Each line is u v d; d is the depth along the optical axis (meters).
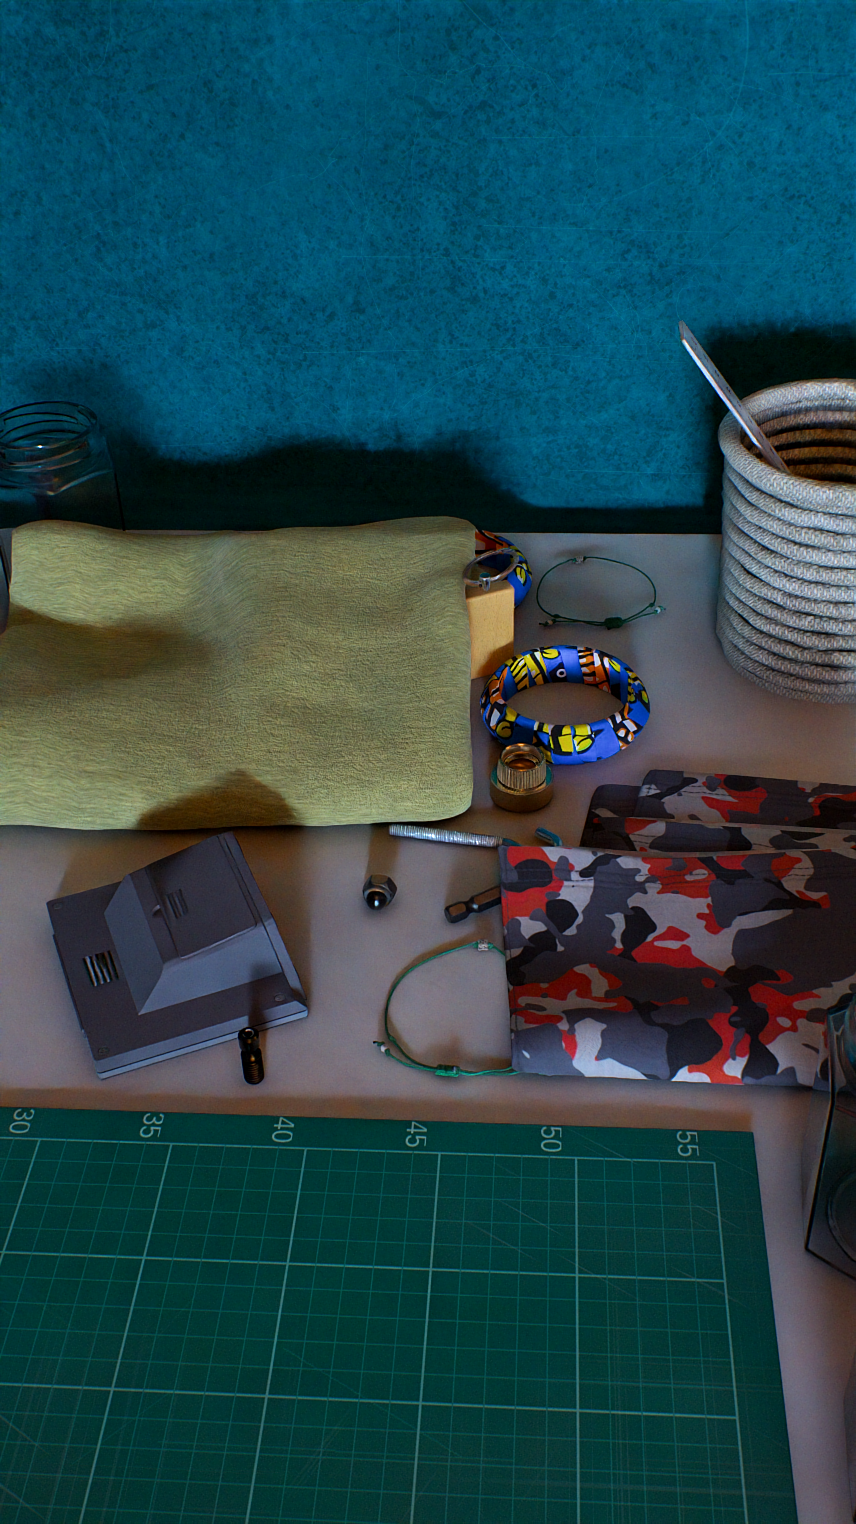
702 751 0.791
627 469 0.992
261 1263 0.563
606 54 0.847
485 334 0.945
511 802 0.753
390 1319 0.544
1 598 0.924
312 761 0.746
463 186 0.894
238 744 0.749
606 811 0.752
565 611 0.895
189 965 0.642
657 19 0.835
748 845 0.724
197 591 0.850
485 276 0.924
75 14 0.853
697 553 0.940
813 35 0.835
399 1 0.839
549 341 0.945
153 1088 0.631
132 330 0.959
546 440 0.984
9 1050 0.649
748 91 0.854
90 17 0.854
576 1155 0.596
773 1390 0.519
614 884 0.701
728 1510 0.489
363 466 1.003
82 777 0.738
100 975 0.665
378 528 0.854
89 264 0.936
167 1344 0.539
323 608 0.810
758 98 0.856
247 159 0.893
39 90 0.878
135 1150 0.603
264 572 0.822
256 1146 0.603
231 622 0.810
